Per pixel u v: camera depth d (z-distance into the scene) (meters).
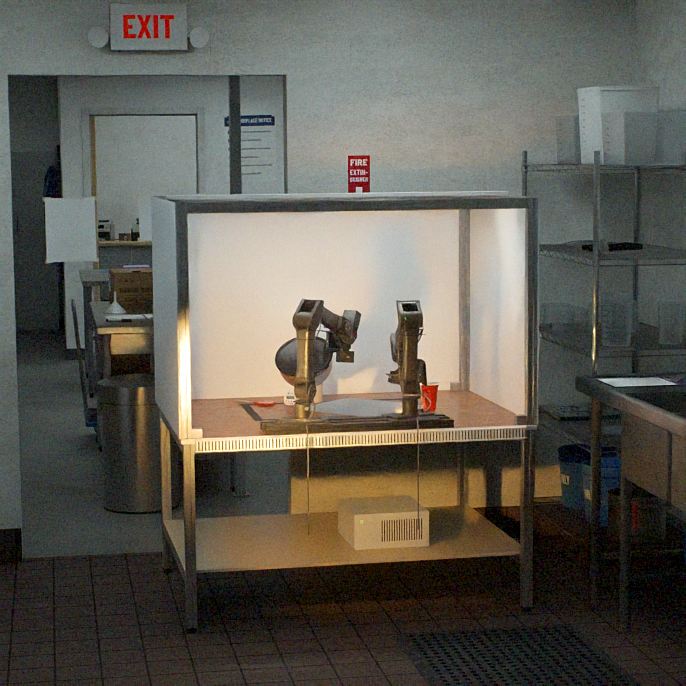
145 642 6.213
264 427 6.357
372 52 7.470
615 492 7.020
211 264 7.166
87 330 12.326
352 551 6.612
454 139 7.578
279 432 6.304
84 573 7.235
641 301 7.692
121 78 14.439
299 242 7.230
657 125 7.428
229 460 9.841
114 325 8.719
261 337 7.244
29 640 6.251
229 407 6.980
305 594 6.865
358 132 7.500
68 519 8.299
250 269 7.201
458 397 7.209
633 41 7.669
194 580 6.302
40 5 7.203
